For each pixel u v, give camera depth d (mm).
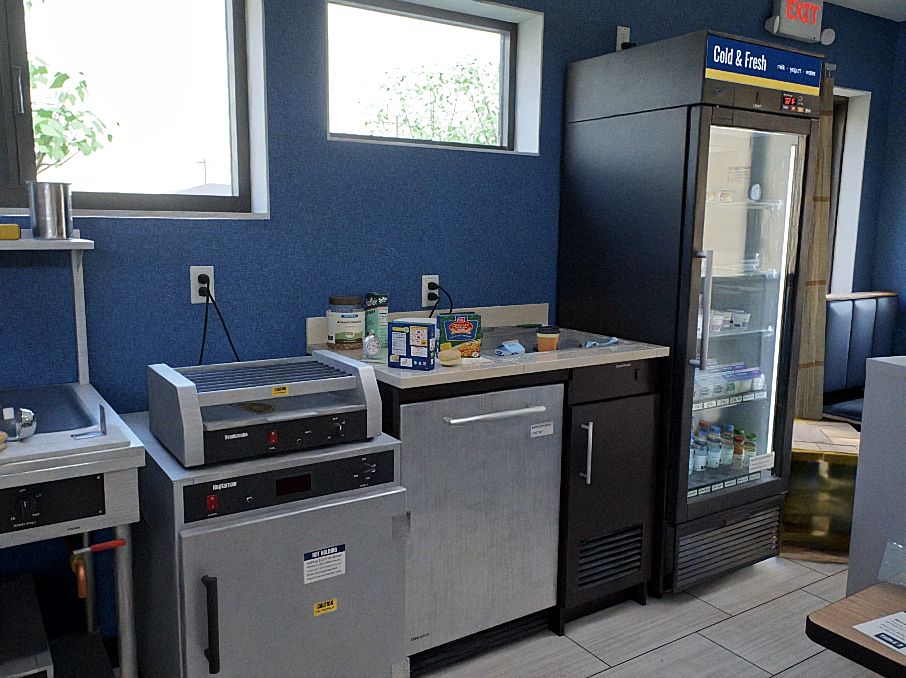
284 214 2450
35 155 2183
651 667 2374
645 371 2597
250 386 1824
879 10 3991
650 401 2602
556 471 2439
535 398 2349
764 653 2463
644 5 3179
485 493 2290
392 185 2648
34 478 1460
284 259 2470
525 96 3014
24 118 2157
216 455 1720
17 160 2175
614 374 2516
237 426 1734
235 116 2478
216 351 2389
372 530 1882
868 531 2427
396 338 2137
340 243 2570
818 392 3995
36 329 2109
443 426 2173
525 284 3031
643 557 2690
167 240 2265
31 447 1499
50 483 1535
